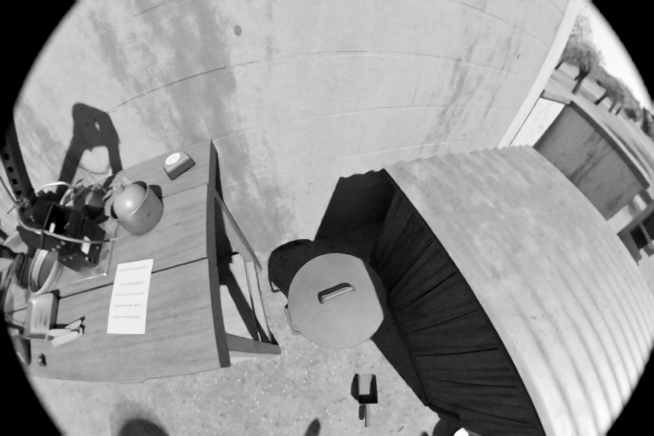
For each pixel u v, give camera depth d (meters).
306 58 0.495
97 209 0.399
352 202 1.137
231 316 0.886
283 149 0.728
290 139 0.704
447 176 0.658
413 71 0.608
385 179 1.067
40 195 0.343
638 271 0.367
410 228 0.718
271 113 0.602
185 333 0.293
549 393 0.250
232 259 1.036
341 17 0.421
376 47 0.515
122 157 0.493
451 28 0.489
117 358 0.247
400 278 0.904
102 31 0.216
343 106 0.661
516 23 0.467
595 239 0.477
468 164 0.711
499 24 0.476
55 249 0.242
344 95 0.628
